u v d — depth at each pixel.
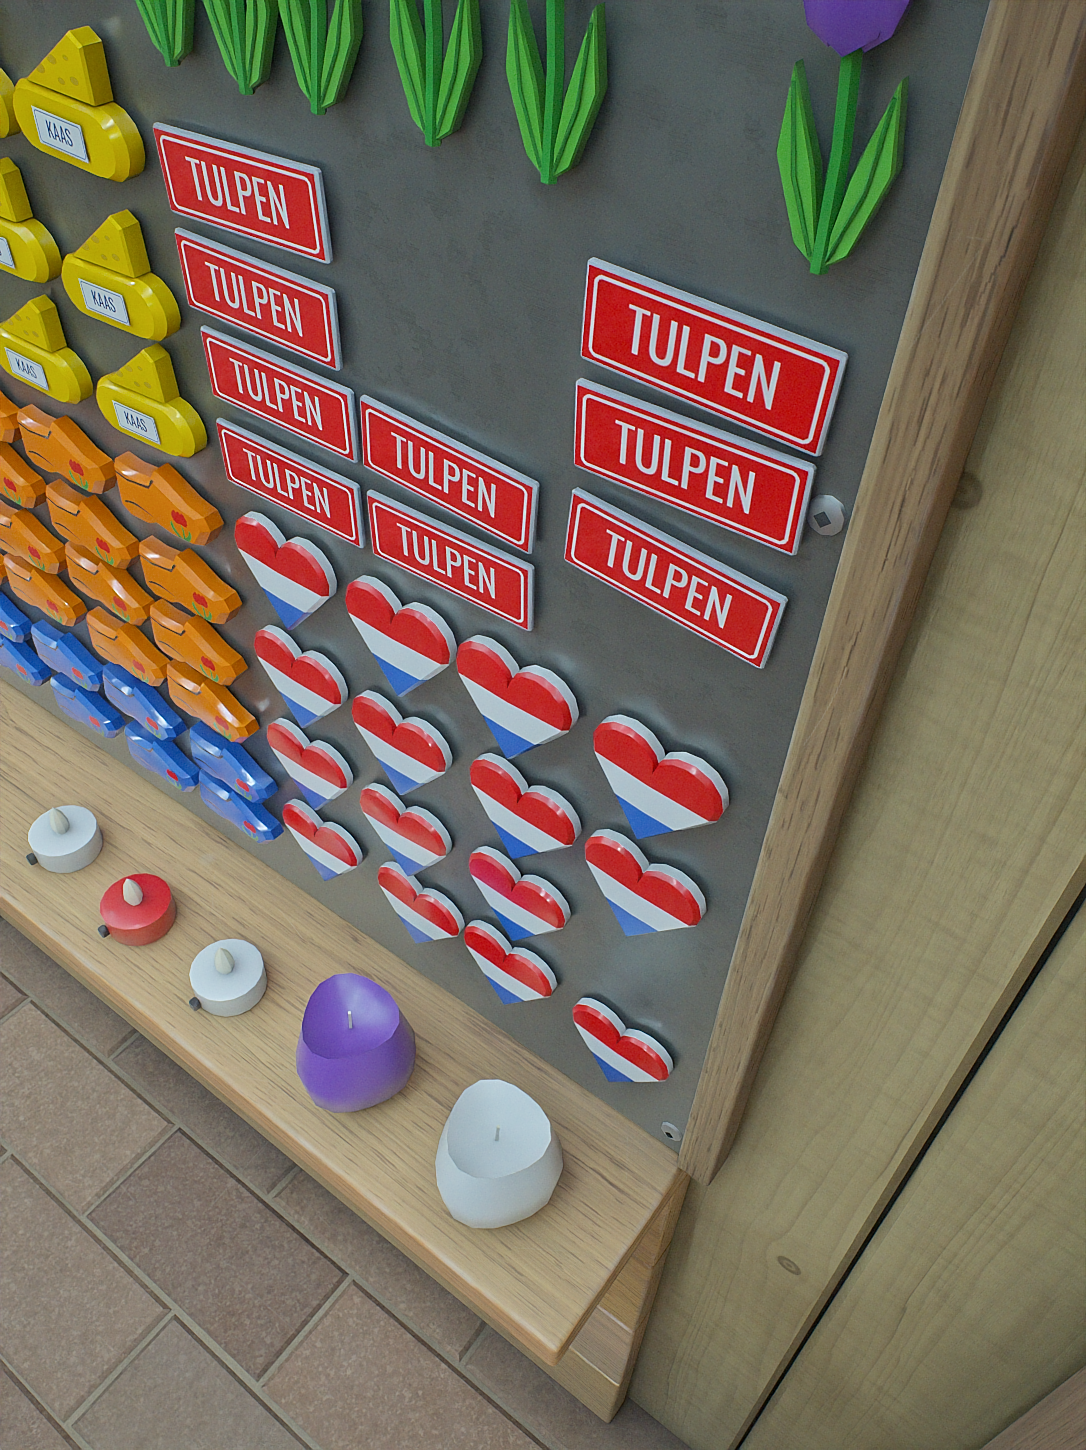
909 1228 0.486
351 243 0.331
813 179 0.233
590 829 0.429
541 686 0.383
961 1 0.204
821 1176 0.505
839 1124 0.472
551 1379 0.883
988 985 0.370
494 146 0.282
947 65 0.212
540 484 0.340
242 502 0.447
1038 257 0.236
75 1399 0.864
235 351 0.387
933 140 0.220
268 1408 0.866
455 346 0.329
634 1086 0.529
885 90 0.221
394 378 0.353
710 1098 0.481
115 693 0.608
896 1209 0.488
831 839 0.361
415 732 0.450
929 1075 0.416
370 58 0.290
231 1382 0.876
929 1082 0.418
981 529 0.279
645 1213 0.525
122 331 0.430
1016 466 0.265
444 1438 0.853
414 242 0.316
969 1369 0.524
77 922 0.625
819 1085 0.464
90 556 0.544
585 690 0.383
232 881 0.647
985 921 0.354
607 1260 0.510
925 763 0.333
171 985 0.600
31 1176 0.981
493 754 0.436
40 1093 1.032
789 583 0.304
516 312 0.308
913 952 0.383
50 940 0.624
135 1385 0.873
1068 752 0.301
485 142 0.283
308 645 0.480
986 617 0.293
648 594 0.333
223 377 0.399
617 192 0.269
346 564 0.427
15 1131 1.007
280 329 0.366
